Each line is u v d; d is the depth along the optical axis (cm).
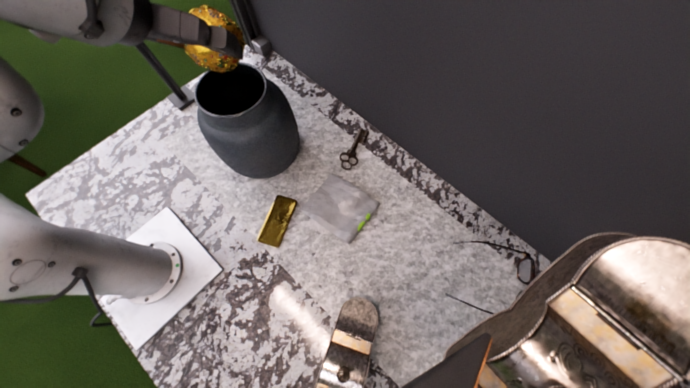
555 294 18.3
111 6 20.5
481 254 58.4
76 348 118.3
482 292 55.5
